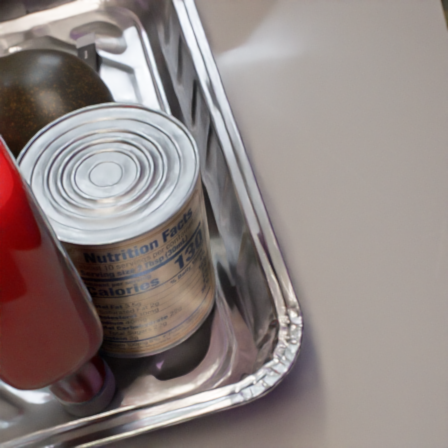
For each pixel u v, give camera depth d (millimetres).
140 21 560
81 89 465
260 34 539
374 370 430
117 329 420
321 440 419
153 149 400
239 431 427
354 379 430
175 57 516
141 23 559
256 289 426
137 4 564
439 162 478
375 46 521
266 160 497
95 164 400
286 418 426
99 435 379
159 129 406
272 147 500
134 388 443
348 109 503
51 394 450
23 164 403
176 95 524
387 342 436
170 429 433
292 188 485
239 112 515
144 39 552
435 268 450
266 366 382
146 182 389
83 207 384
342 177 483
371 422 419
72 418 441
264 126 507
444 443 409
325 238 468
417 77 506
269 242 408
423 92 501
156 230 373
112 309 407
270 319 403
